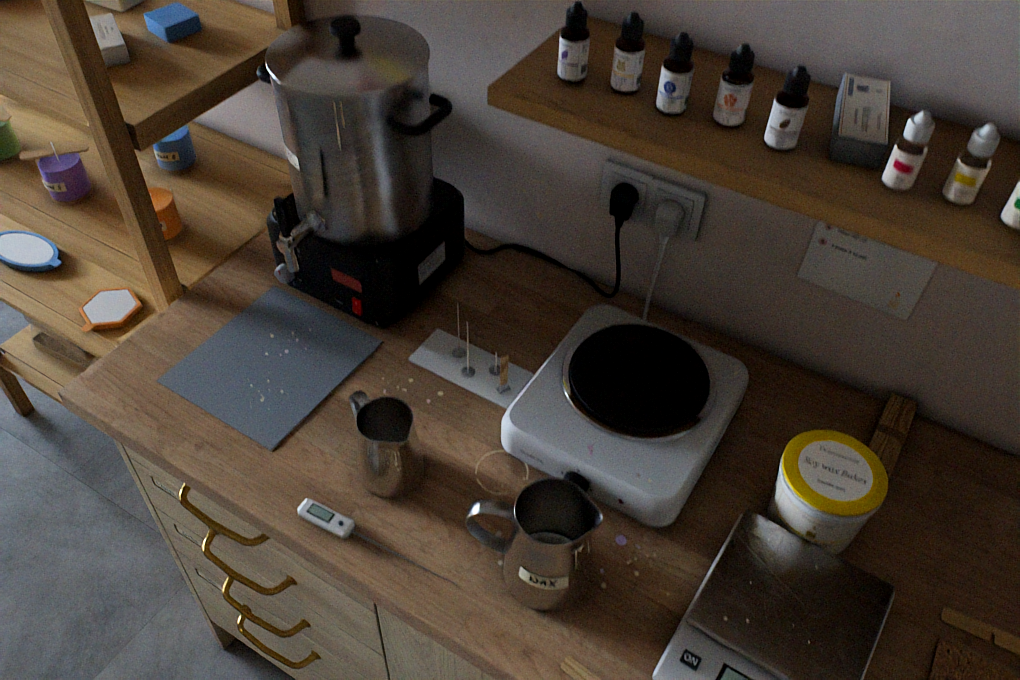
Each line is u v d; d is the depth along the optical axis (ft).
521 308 4.396
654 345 3.847
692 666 3.034
